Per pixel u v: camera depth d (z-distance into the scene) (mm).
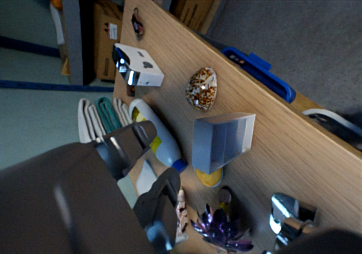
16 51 887
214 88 231
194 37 262
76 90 838
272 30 890
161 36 332
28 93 726
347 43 700
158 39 342
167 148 300
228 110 230
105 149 77
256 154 207
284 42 855
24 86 710
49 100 744
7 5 804
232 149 176
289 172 181
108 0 904
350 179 147
